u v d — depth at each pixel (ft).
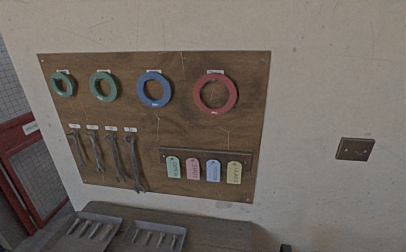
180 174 3.170
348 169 2.694
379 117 2.325
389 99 2.220
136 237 3.129
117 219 3.405
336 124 2.453
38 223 6.309
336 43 2.075
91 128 3.074
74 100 2.901
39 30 2.582
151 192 3.471
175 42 2.359
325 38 2.074
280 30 2.116
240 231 3.260
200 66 2.372
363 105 2.299
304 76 2.276
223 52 2.258
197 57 2.332
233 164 2.783
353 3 1.901
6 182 5.460
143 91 2.593
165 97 2.526
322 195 2.956
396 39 1.963
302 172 2.841
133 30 2.380
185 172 3.134
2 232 5.476
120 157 3.236
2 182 5.325
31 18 2.527
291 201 3.107
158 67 2.466
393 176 2.623
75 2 2.348
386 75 2.121
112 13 2.333
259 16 2.093
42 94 3.032
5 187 5.405
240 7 2.086
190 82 2.480
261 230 3.509
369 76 2.155
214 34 2.247
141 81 2.487
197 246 3.041
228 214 3.470
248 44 2.232
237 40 2.234
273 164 2.865
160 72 2.488
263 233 3.534
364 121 2.377
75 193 3.970
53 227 6.531
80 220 3.402
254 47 2.235
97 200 3.942
